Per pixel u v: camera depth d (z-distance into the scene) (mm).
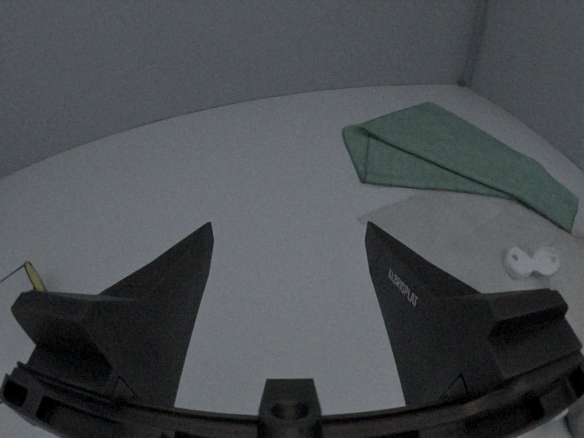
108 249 298
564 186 401
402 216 339
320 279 280
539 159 464
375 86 642
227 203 353
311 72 568
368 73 615
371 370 216
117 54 395
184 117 518
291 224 330
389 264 101
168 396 83
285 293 269
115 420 51
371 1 489
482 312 53
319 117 511
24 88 341
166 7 377
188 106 521
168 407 57
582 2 282
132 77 436
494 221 335
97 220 330
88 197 361
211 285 273
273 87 563
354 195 365
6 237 302
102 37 362
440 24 572
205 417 56
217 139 457
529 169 421
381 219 335
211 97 528
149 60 429
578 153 455
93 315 51
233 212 342
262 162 411
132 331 66
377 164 409
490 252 299
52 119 407
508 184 377
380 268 109
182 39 428
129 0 341
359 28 528
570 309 232
